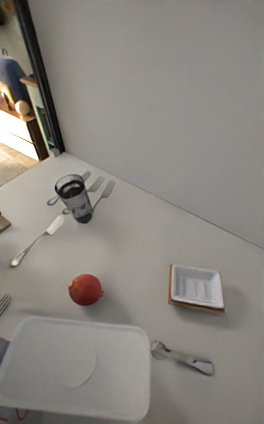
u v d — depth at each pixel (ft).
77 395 0.699
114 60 1.710
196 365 1.362
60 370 0.708
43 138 6.223
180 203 2.264
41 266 1.862
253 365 1.401
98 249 1.974
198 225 2.153
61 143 2.881
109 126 2.194
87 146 2.630
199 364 1.366
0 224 2.112
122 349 0.781
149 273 1.819
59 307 1.637
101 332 0.817
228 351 1.449
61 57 2.018
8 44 6.007
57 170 2.738
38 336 0.809
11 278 1.791
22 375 0.734
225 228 2.097
